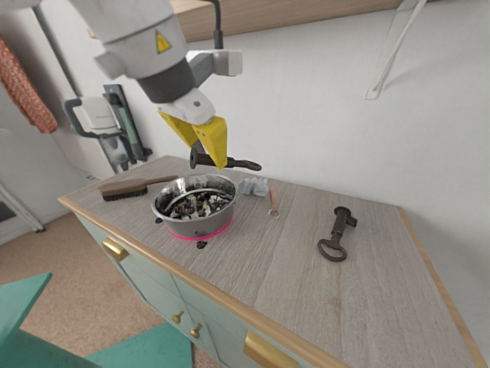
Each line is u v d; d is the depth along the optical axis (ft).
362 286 0.856
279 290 0.844
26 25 2.581
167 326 2.777
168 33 0.456
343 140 1.422
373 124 1.275
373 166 1.412
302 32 1.207
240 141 1.914
